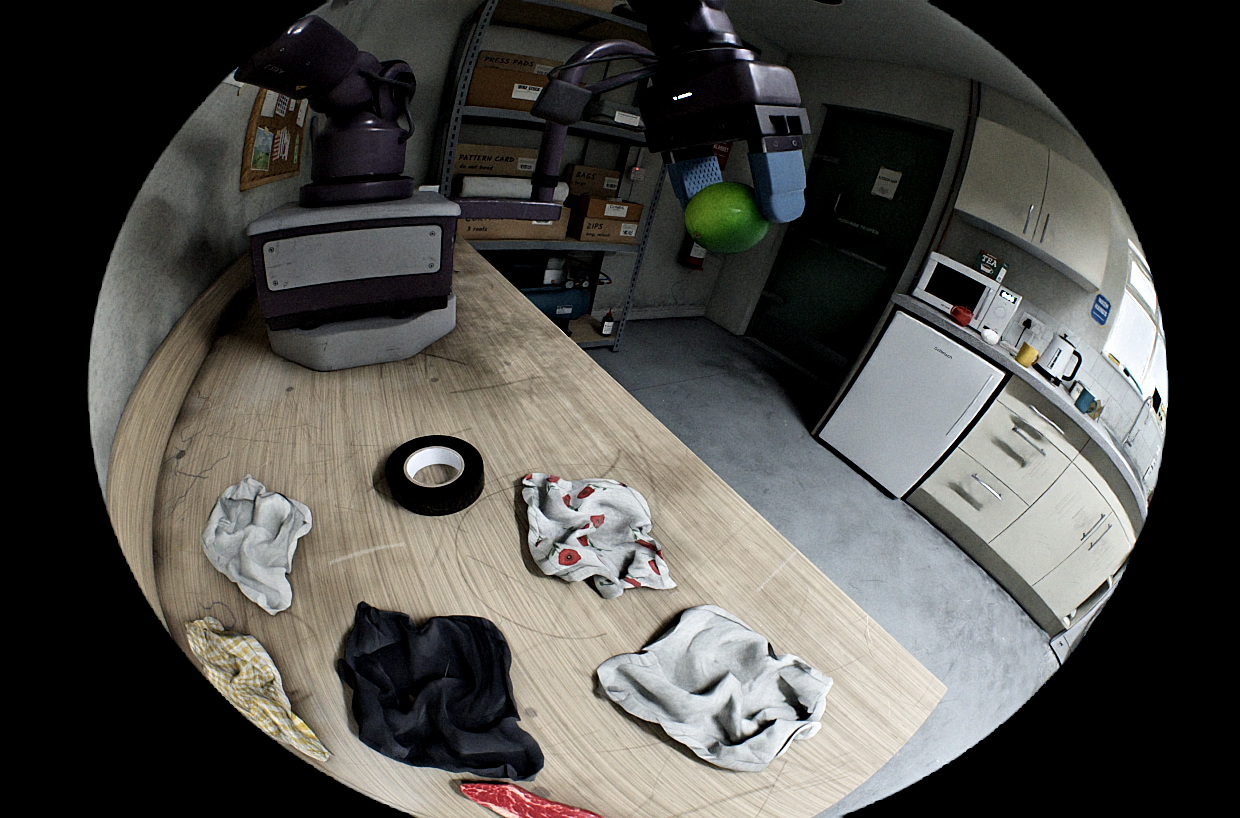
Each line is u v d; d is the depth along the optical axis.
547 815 0.063
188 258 0.229
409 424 0.289
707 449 1.631
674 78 0.164
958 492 1.251
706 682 0.153
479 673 0.137
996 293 1.132
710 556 0.238
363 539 0.191
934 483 1.350
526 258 1.770
